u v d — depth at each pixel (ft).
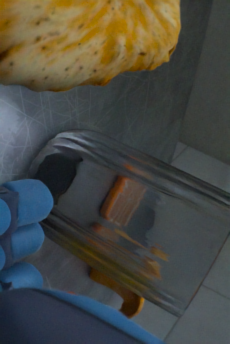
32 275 0.384
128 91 0.749
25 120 0.501
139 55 0.266
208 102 2.648
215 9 2.226
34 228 0.387
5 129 0.471
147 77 0.799
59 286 0.926
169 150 1.243
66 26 0.203
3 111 0.450
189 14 0.837
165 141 1.152
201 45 1.036
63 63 0.226
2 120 0.457
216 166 2.740
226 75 2.450
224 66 2.423
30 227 0.383
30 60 0.204
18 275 0.374
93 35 0.229
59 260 0.845
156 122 0.993
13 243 0.362
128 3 0.238
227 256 1.955
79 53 0.230
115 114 0.747
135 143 0.926
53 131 0.578
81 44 0.226
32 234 0.382
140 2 0.244
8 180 0.531
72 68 0.237
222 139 2.727
